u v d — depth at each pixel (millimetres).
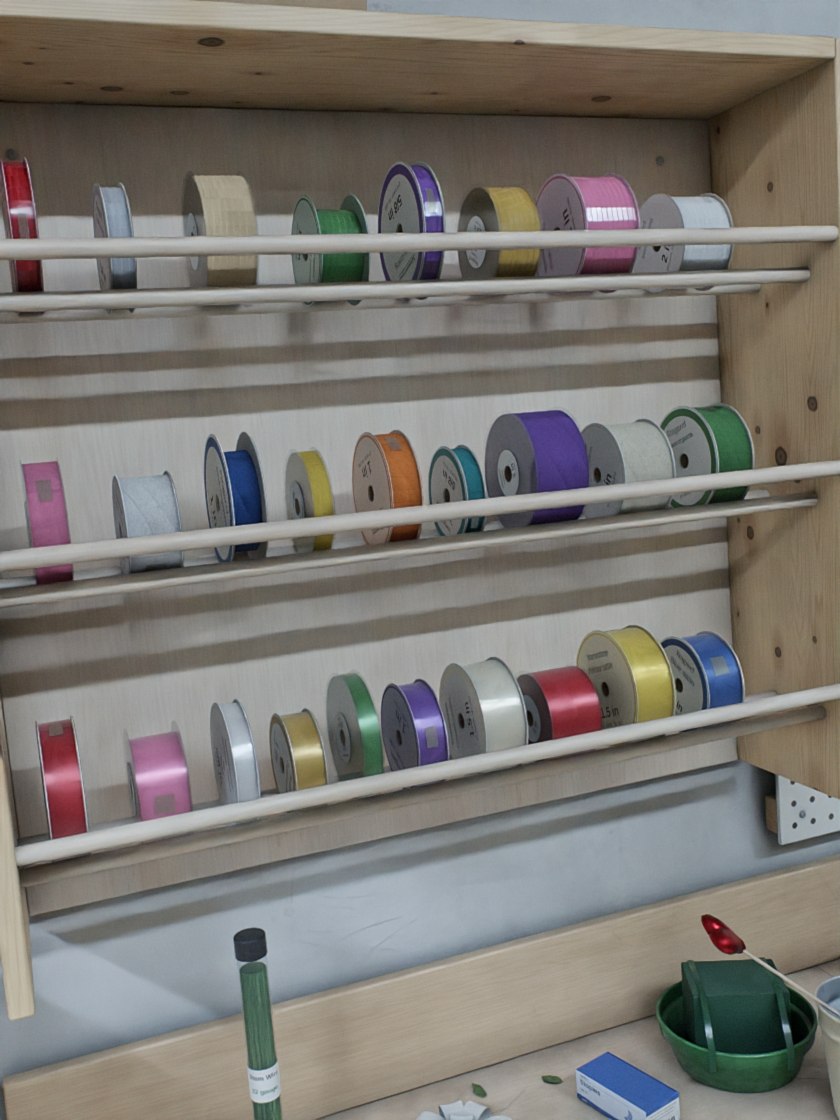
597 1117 1029
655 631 1158
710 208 985
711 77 985
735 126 1092
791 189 1029
